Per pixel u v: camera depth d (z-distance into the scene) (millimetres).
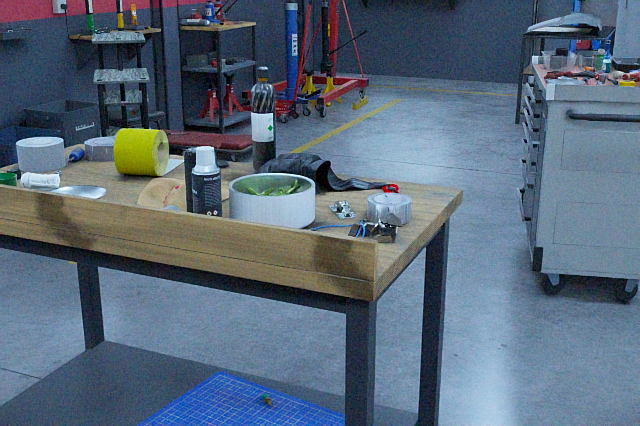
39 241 1904
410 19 9657
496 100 8280
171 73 6455
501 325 3247
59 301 3471
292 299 1649
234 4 7387
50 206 1795
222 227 1614
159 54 6344
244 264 1618
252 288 1683
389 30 9806
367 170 5585
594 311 3374
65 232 1799
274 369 2902
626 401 2694
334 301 1608
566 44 10228
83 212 1759
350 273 1521
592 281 3685
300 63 7031
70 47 5446
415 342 3104
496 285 3640
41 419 2287
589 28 7391
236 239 1609
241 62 6902
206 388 2445
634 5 8553
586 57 3865
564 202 3319
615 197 3273
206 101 7154
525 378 2840
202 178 1685
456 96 8514
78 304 3442
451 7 9349
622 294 3460
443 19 9492
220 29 6384
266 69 2156
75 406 2353
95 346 2713
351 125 7061
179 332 3186
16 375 2860
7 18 4899
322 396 2406
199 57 6572
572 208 3320
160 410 2326
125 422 2272
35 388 2450
